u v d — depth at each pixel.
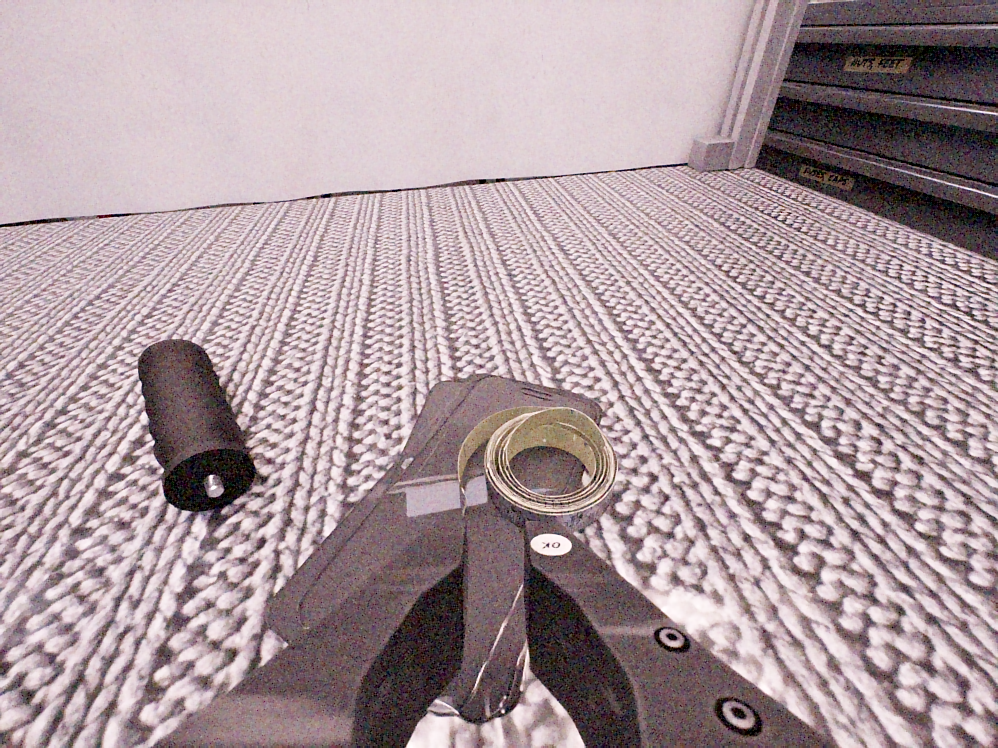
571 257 0.386
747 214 0.451
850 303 0.307
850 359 0.258
